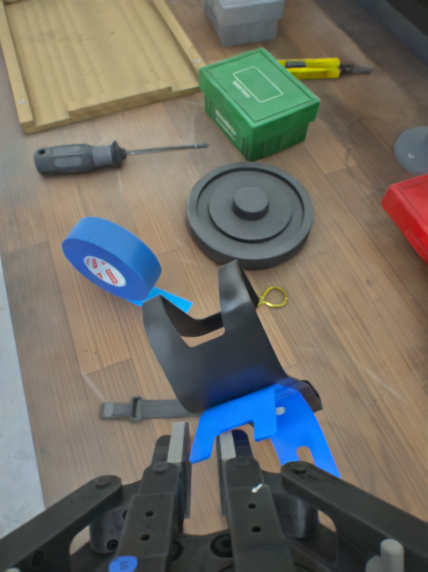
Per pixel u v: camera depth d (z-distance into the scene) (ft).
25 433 4.086
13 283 1.352
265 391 0.573
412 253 1.421
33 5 2.152
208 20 2.138
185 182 1.575
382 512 0.352
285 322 1.289
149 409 1.141
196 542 0.335
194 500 1.043
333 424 1.138
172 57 1.924
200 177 1.588
